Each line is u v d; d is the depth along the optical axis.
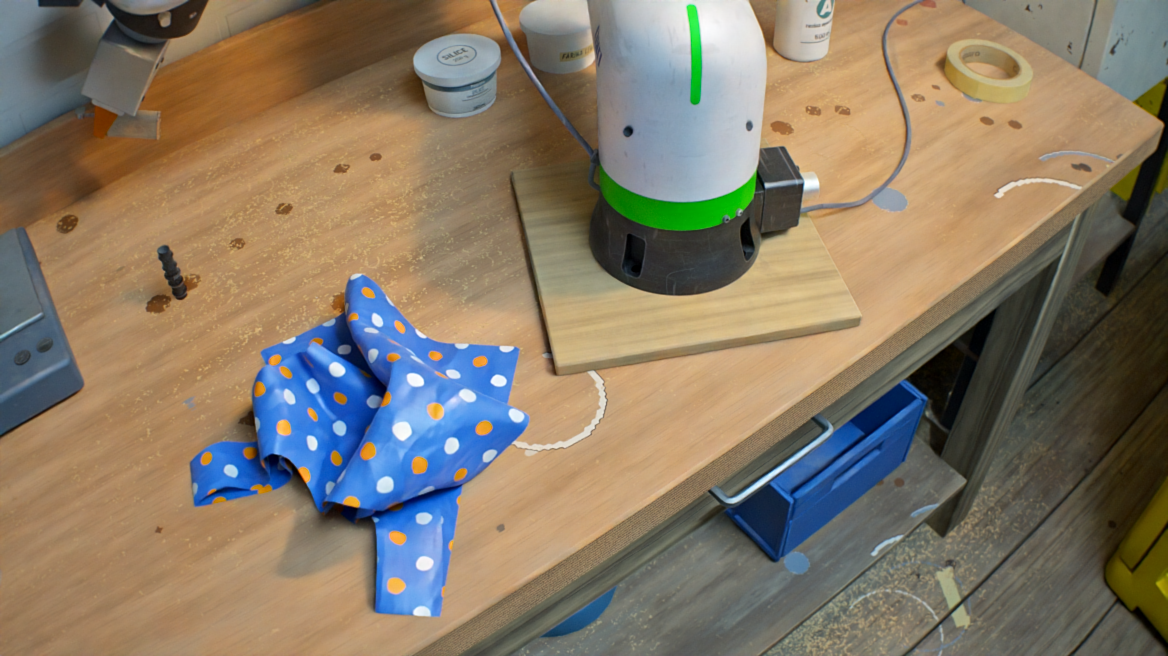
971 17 1.229
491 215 0.959
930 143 1.027
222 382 0.821
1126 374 1.925
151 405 0.804
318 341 0.844
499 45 1.184
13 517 0.721
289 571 0.692
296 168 1.027
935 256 0.902
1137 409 1.857
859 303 0.862
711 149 0.758
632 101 0.740
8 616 0.655
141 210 0.992
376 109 1.097
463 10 1.200
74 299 0.901
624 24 0.725
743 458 0.790
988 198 0.961
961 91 1.099
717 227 0.822
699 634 1.393
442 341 0.846
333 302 0.884
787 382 0.803
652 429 0.775
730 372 0.812
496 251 0.923
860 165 1.000
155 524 0.720
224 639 0.653
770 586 1.442
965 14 1.234
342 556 0.701
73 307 0.893
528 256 0.917
